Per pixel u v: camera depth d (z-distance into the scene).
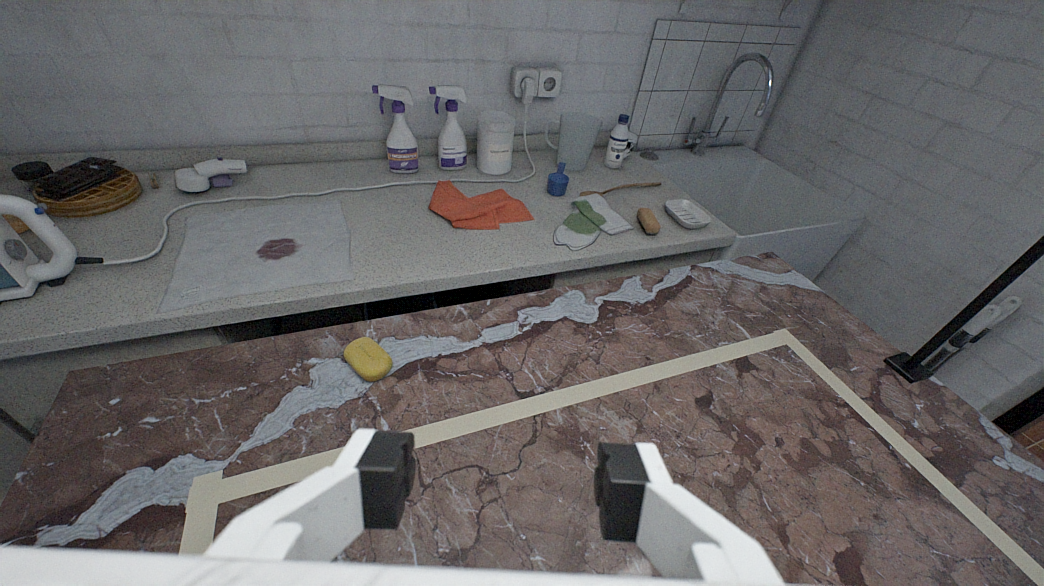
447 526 0.541
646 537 0.098
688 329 0.860
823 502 0.613
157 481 0.547
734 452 0.660
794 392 0.763
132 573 0.061
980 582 0.552
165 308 0.730
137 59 0.935
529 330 0.815
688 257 1.153
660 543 0.094
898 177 1.303
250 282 0.798
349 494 0.095
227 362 0.694
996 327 1.149
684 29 1.310
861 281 1.452
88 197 0.890
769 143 1.692
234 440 0.597
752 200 1.707
